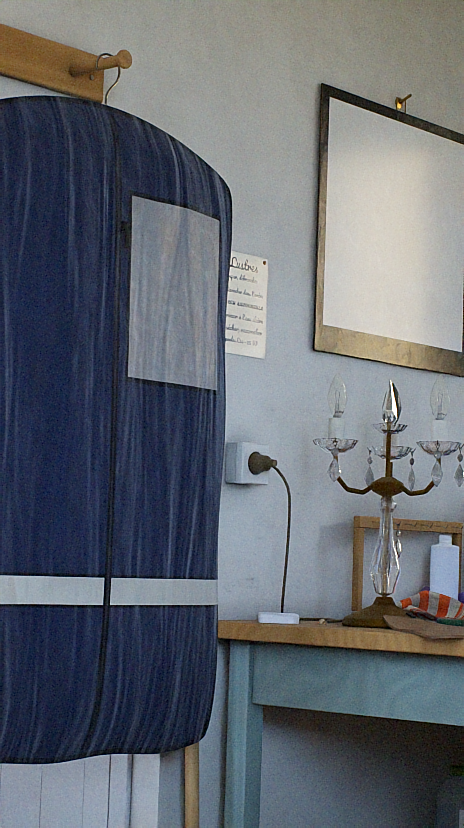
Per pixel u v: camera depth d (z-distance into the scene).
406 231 3.402
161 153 2.724
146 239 2.676
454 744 3.486
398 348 3.370
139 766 2.878
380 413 3.334
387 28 3.392
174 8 2.933
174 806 2.872
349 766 3.227
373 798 3.280
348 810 3.221
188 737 2.757
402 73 3.425
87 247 2.568
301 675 2.821
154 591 2.663
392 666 2.703
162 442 2.688
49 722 2.513
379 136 3.346
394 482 2.883
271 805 3.057
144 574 2.646
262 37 3.105
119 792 2.887
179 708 2.722
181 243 2.727
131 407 2.634
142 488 2.649
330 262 3.218
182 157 2.766
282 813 3.078
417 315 3.421
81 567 2.542
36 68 2.670
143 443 2.654
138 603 2.633
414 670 2.675
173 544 2.702
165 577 2.684
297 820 3.109
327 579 3.196
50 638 2.504
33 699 2.487
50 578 2.505
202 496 2.762
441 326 3.482
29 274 2.497
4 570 2.444
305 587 3.147
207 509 2.772
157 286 2.688
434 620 2.949
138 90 2.861
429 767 3.419
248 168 3.064
